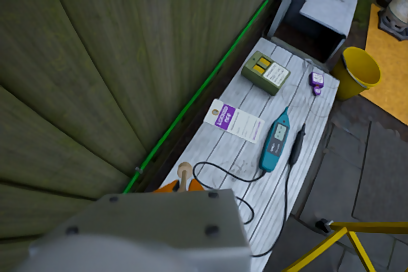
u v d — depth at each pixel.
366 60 1.092
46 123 0.252
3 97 0.180
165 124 0.750
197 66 0.720
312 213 0.980
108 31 0.274
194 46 0.575
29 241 0.328
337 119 1.173
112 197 0.131
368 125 1.179
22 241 0.311
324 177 1.047
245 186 0.502
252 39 1.320
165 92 0.586
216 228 0.083
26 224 0.313
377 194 1.027
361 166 1.085
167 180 0.493
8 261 0.299
